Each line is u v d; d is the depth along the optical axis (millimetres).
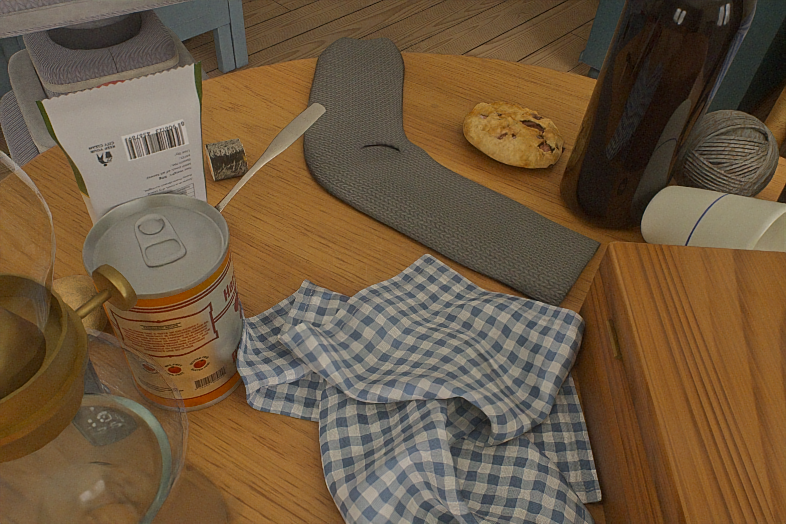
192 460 373
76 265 467
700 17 394
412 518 343
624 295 355
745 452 295
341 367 385
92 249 337
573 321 403
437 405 363
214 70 1999
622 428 344
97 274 234
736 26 400
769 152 499
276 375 388
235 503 358
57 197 514
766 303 356
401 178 537
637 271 368
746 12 399
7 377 196
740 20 399
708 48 406
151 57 924
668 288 360
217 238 348
